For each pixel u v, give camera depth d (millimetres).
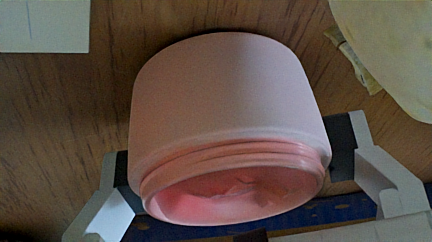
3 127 178
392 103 198
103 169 167
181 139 124
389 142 235
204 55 135
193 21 138
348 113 160
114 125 187
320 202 294
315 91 182
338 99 190
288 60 143
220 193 148
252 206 162
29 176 221
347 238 123
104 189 162
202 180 142
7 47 124
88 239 148
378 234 121
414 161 266
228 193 149
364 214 291
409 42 81
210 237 280
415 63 82
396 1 80
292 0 135
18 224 284
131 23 135
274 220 287
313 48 157
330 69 169
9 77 150
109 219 161
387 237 120
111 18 132
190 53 136
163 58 141
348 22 91
